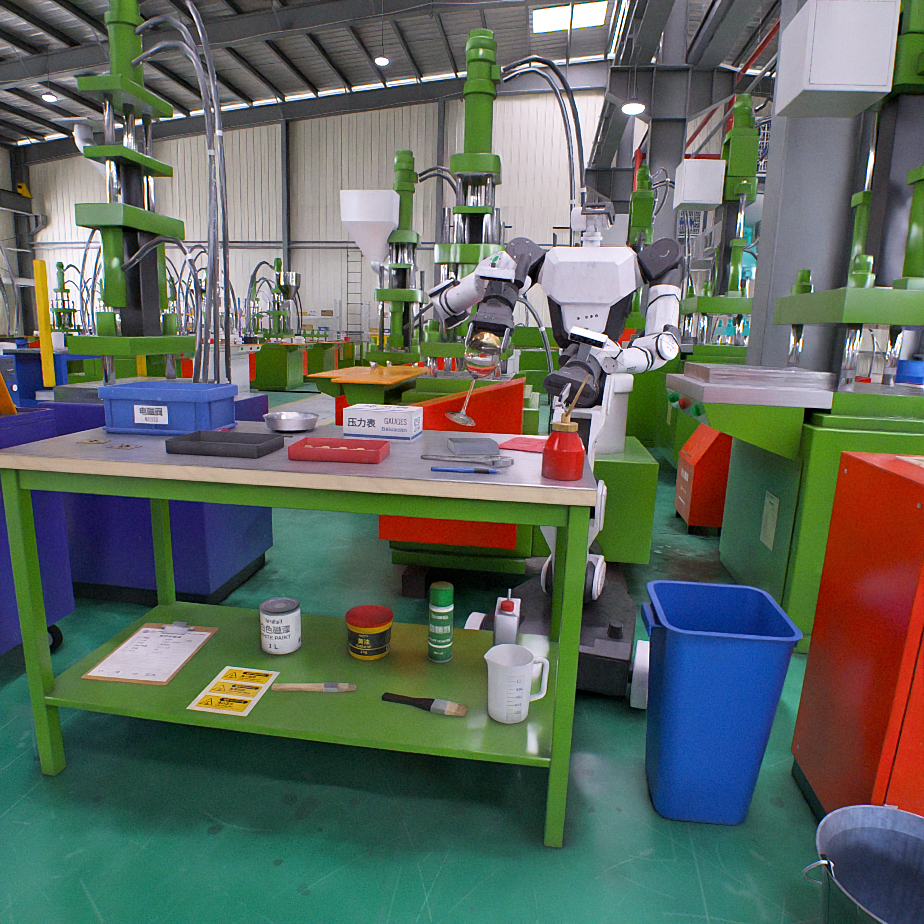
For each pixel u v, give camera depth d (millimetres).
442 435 1744
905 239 2332
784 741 1765
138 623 1876
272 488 1300
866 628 1298
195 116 18367
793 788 1574
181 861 1301
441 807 1489
